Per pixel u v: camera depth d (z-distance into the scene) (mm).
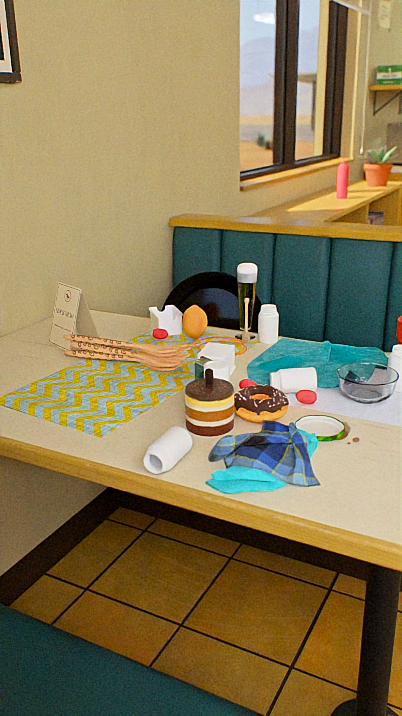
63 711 949
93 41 1783
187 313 1554
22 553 1844
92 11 1761
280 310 2140
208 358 1290
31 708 955
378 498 933
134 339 1597
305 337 2123
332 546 867
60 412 1216
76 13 1707
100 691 981
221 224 2158
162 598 1826
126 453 1069
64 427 1161
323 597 1819
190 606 1795
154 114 2098
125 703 960
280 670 1585
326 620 1736
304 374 1259
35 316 1743
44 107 1655
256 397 1205
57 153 1723
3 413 1220
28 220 1665
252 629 1711
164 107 2144
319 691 1526
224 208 2646
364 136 4323
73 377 1375
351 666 1592
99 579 1906
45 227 1725
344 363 1418
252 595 1831
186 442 1032
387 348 2008
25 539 1847
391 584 1238
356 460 1034
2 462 1715
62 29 1670
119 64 1899
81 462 1047
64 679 1003
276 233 2084
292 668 1592
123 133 1967
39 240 1712
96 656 1044
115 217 1995
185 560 1979
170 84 2155
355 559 1868
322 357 1403
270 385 1292
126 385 1330
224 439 1088
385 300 1986
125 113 1960
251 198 2866
